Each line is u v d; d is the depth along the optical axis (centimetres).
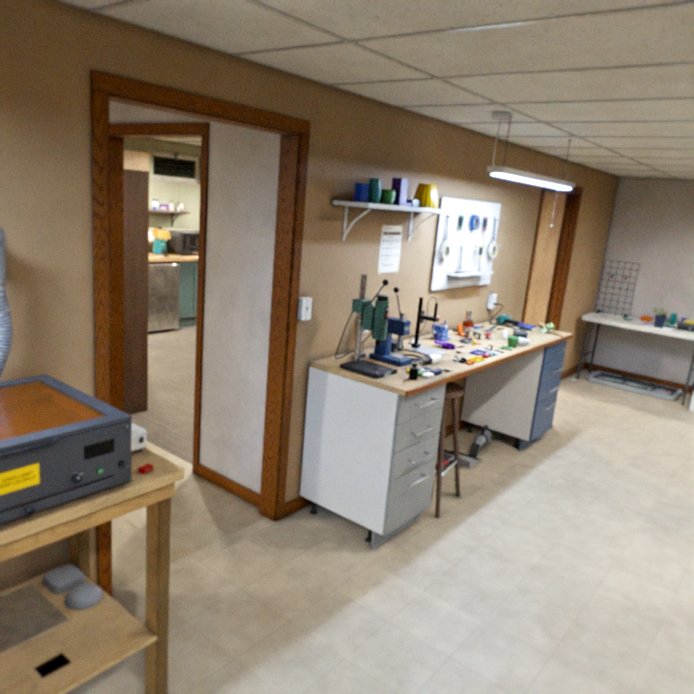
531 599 287.4
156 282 718.2
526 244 528.9
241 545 310.7
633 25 168.7
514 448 472.0
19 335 206.0
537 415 460.7
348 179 323.2
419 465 325.0
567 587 299.3
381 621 263.2
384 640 251.9
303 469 342.8
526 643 257.5
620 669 247.2
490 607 279.0
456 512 364.0
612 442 503.5
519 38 190.5
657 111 289.9
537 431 469.0
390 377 311.3
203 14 194.5
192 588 274.0
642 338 702.1
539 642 258.8
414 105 333.6
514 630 264.9
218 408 361.6
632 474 442.2
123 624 205.8
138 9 195.3
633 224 692.0
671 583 310.4
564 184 412.5
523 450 469.6
